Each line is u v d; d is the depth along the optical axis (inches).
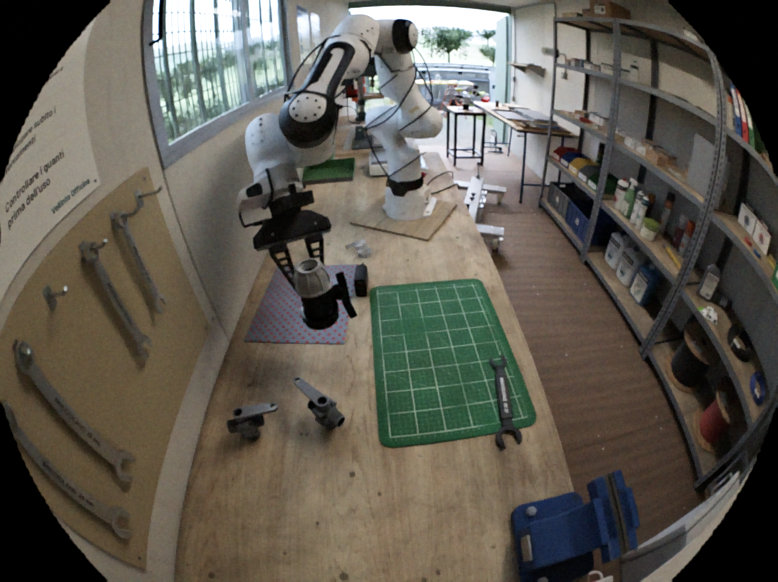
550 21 101.95
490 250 103.77
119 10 7.97
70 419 8.98
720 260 48.31
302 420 24.02
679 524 24.21
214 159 27.53
